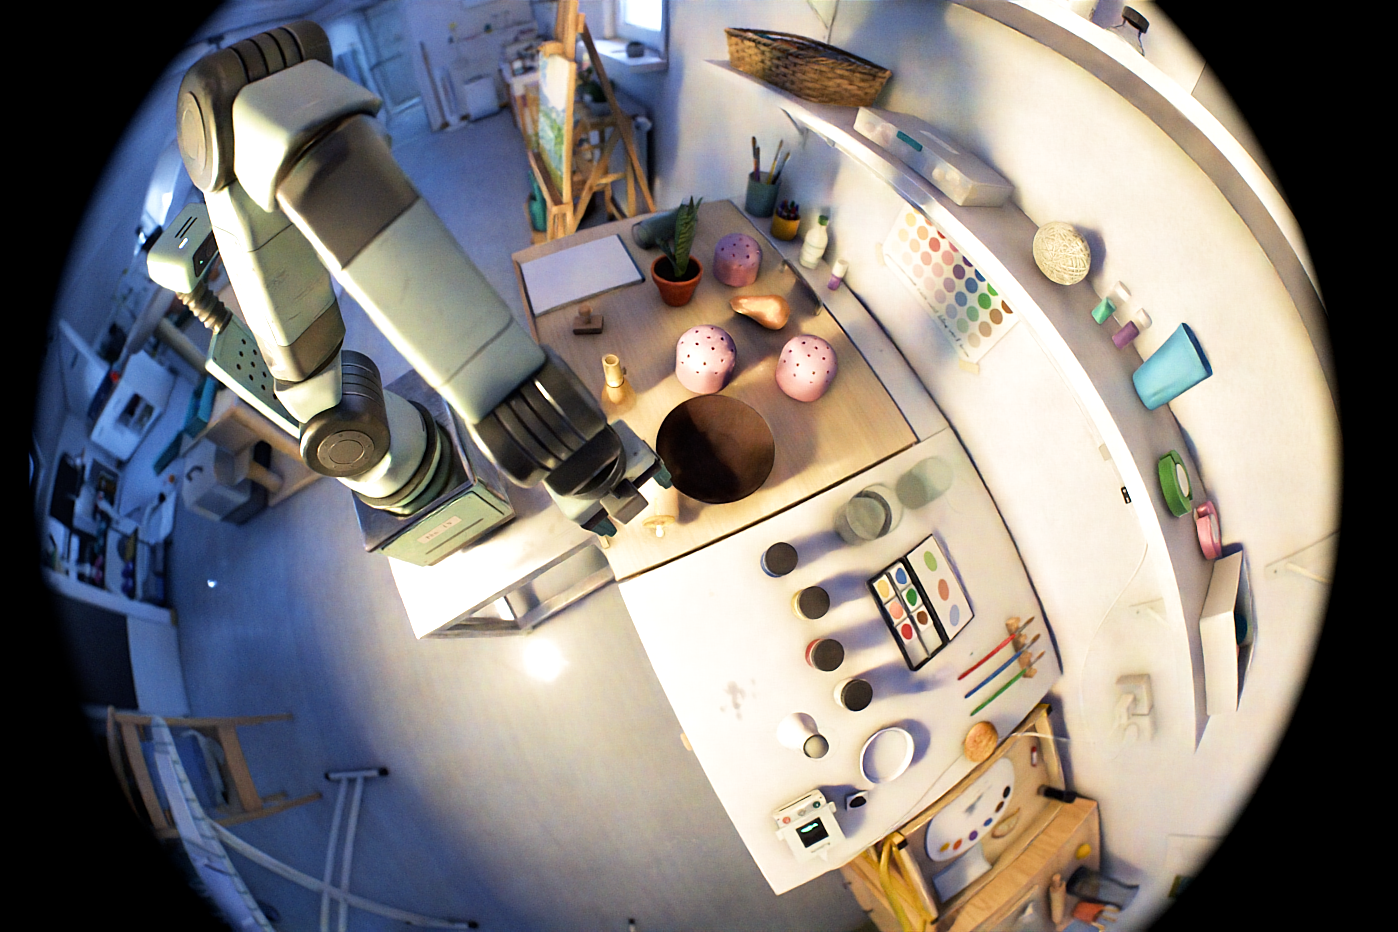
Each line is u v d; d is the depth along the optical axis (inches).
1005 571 22.71
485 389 7.97
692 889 33.46
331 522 50.44
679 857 35.80
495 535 27.15
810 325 29.86
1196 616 5.82
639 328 28.91
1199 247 4.97
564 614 48.54
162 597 33.16
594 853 35.38
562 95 25.35
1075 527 17.96
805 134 26.65
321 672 40.65
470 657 45.22
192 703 28.51
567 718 43.25
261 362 12.02
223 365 8.79
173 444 49.45
